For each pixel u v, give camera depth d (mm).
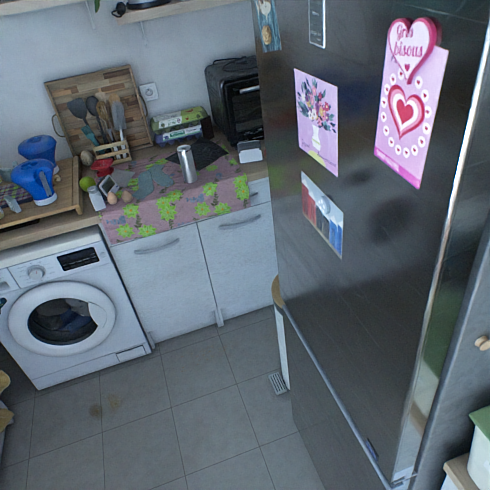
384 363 695
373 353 727
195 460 1750
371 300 672
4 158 2034
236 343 2211
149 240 1830
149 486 1691
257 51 842
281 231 1068
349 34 508
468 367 651
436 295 509
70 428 1942
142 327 2161
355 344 799
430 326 546
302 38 633
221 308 2289
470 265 495
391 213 536
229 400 1951
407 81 423
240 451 1755
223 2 1741
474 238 467
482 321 581
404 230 519
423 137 432
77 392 2096
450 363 631
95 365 2139
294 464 1686
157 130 2057
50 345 1928
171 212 1757
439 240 458
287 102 768
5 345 1888
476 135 380
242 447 1768
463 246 469
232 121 1883
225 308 2299
